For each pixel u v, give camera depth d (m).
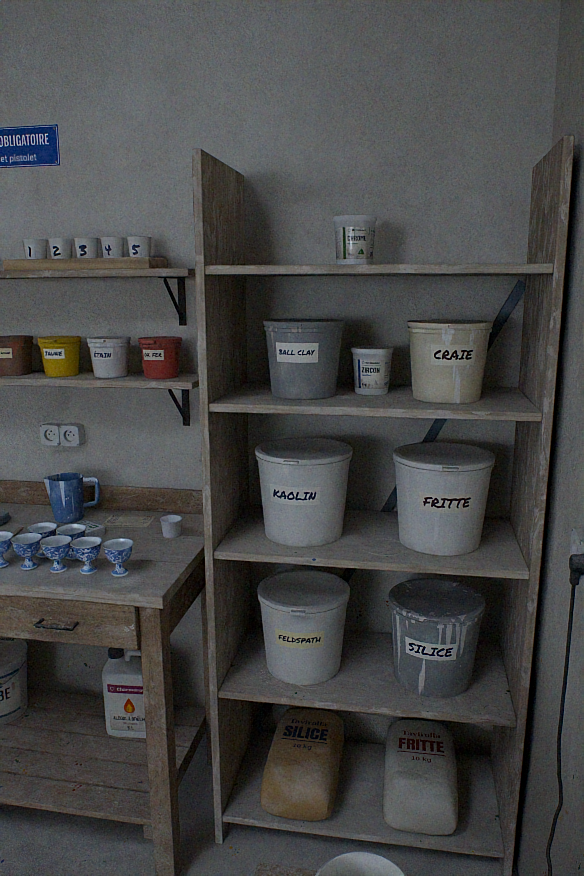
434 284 2.003
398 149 1.939
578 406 1.469
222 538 1.929
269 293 2.094
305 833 2.090
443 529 1.779
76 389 2.277
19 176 2.150
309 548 1.861
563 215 1.506
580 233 1.500
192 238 2.098
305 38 1.916
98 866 1.966
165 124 2.036
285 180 2.012
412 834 1.957
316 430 2.163
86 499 2.324
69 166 2.115
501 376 2.027
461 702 1.877
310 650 1.927
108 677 2.188
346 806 2.067
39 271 1.998
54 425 2.275
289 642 1.925
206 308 1.704
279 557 1.812
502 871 1.912
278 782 1.992
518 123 1.869
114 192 2.109
